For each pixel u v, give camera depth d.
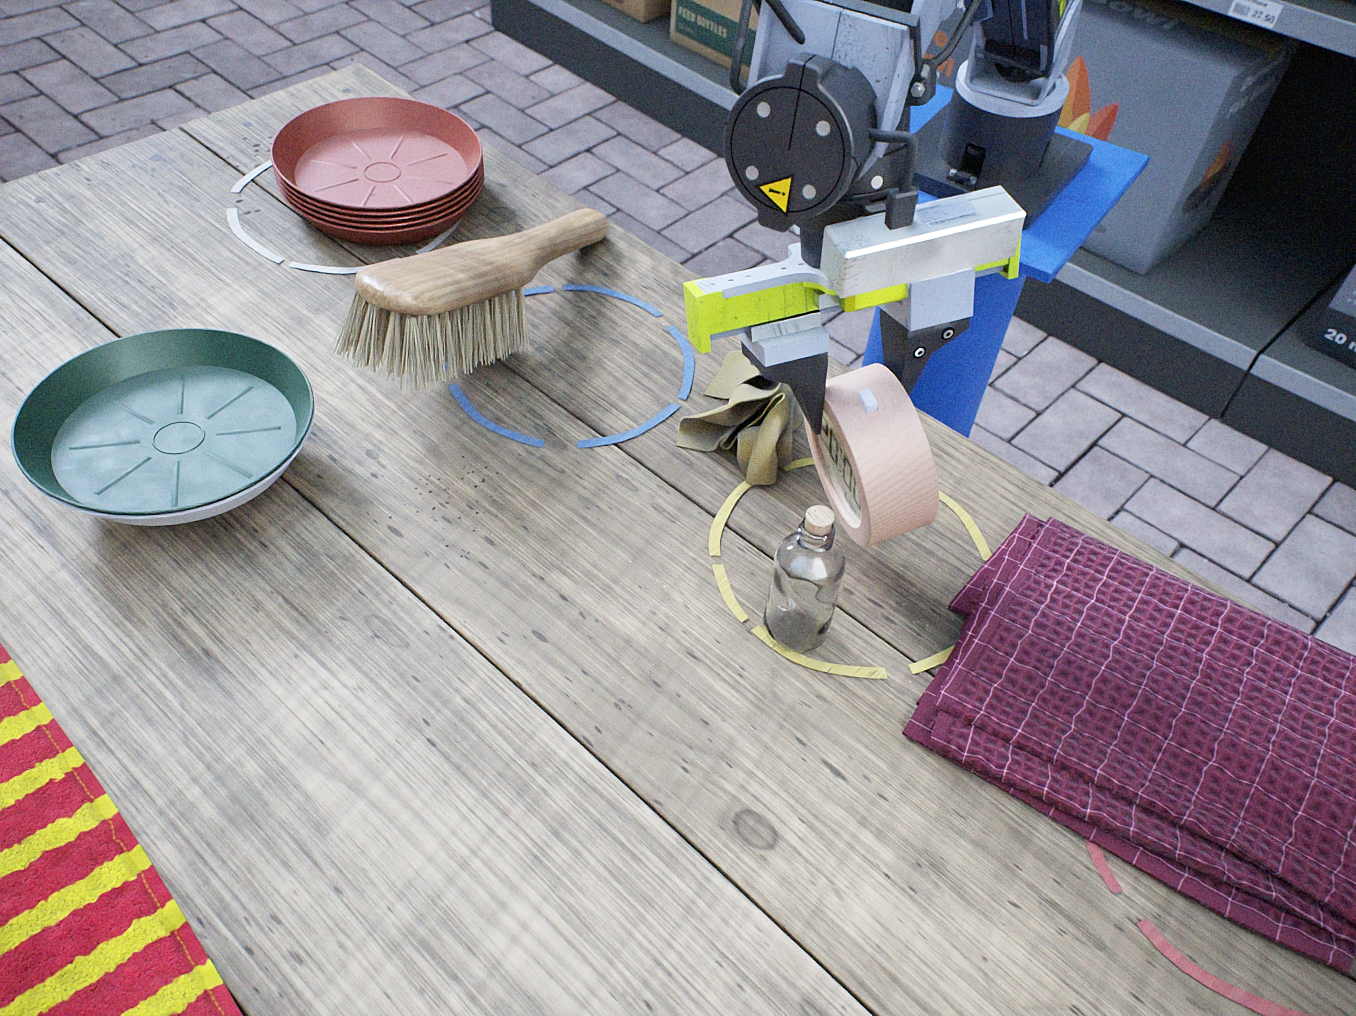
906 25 0.487
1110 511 1.892
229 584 0.683
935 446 0.802
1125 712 0.637
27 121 2.436
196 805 0.590
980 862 0.595
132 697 0.630
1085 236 1.019
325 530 0.716
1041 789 0.609
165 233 0.906
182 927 0.546
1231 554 1.845
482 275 0.767
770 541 0.733
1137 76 1.909
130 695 0.630
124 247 0.890
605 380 0.827
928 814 0.611
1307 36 1.718
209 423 0.728
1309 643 0.670
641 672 0.659
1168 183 1.961
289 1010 0.528
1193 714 0.635
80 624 0.659
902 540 0.740
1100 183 1.070
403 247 0.917
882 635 0.688
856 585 0.713
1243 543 1.863
